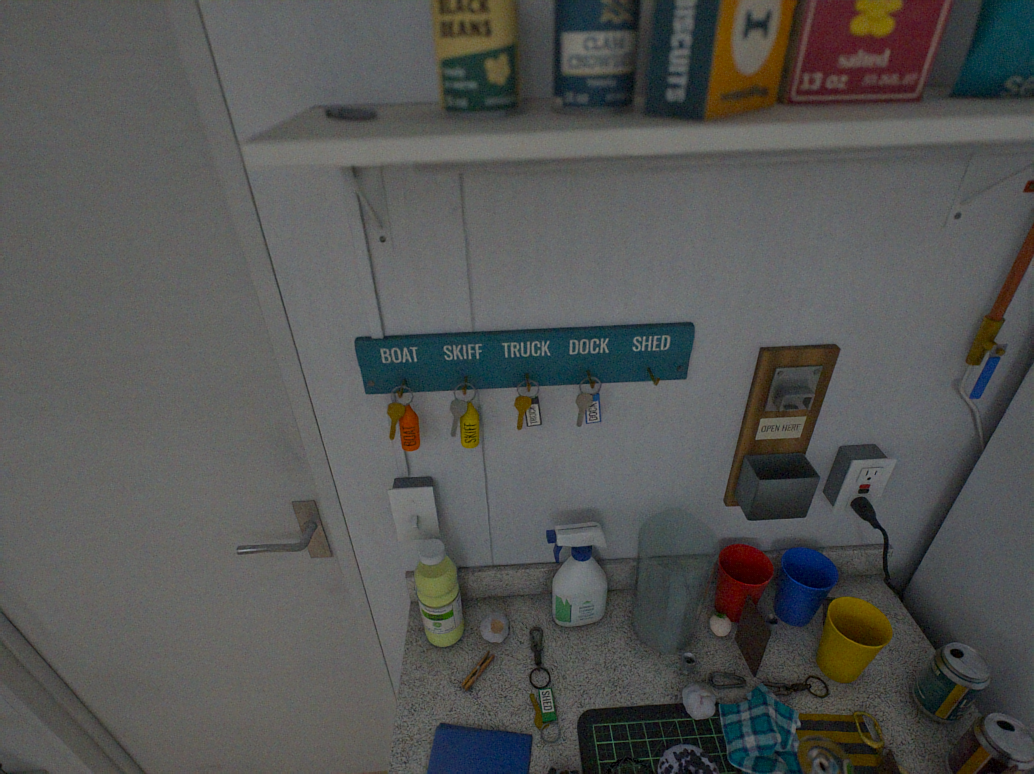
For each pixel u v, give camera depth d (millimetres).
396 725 863
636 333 754
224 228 742
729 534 1011
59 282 771
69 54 627
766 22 445
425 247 691
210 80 581
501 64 470
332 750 1537
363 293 710
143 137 677
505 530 977
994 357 762
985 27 487
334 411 820
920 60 485
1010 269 747
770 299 754
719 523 994
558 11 466
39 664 1229
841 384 838
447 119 490
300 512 1028
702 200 676
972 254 732
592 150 432
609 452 889
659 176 658
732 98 455
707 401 843
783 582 951
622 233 693
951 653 843
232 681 1328
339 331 748
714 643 962
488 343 751
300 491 1006
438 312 740
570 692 898
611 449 886
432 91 597
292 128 469
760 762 791
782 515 879
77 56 629
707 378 820
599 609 979
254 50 569
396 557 1001
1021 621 818
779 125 429
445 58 470
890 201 688
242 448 946
